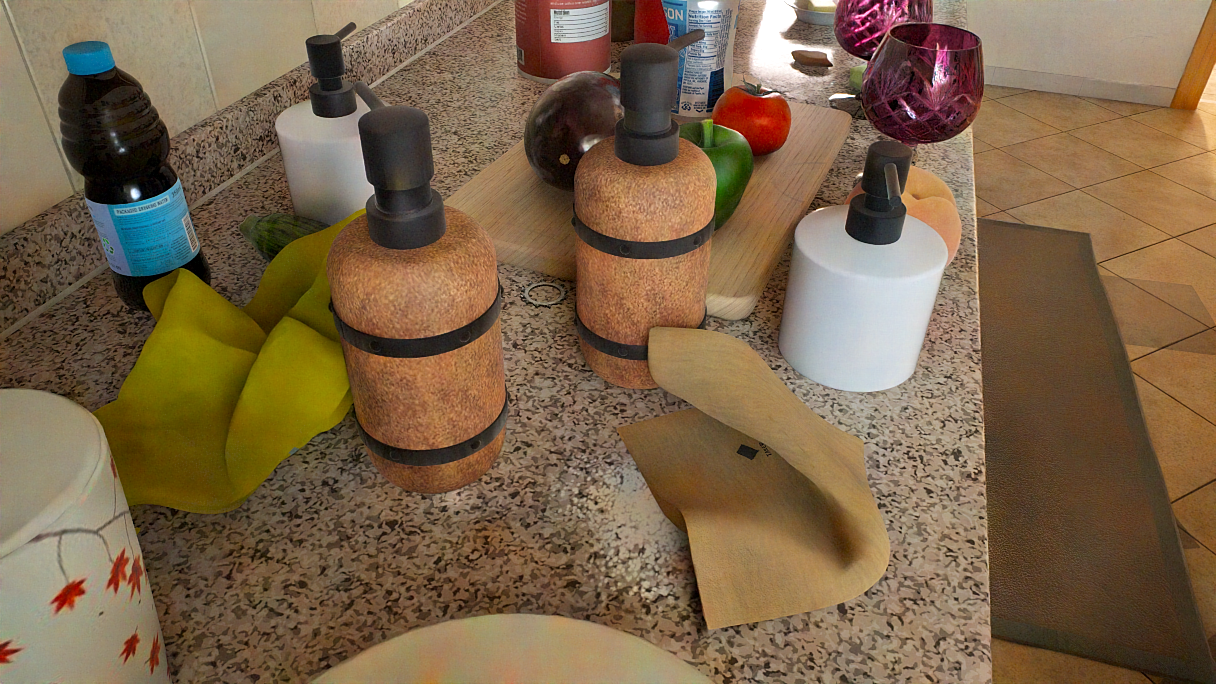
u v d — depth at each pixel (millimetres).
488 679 342
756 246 610
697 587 393
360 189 620
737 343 446
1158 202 2664
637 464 459
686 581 402
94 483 267
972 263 631
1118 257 2396
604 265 456
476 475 439
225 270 609
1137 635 1422
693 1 720
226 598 391
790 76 932
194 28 665
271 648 371
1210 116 3229
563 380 518
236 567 405
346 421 486
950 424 491
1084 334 2096
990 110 3234
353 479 451
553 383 516
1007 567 1531
